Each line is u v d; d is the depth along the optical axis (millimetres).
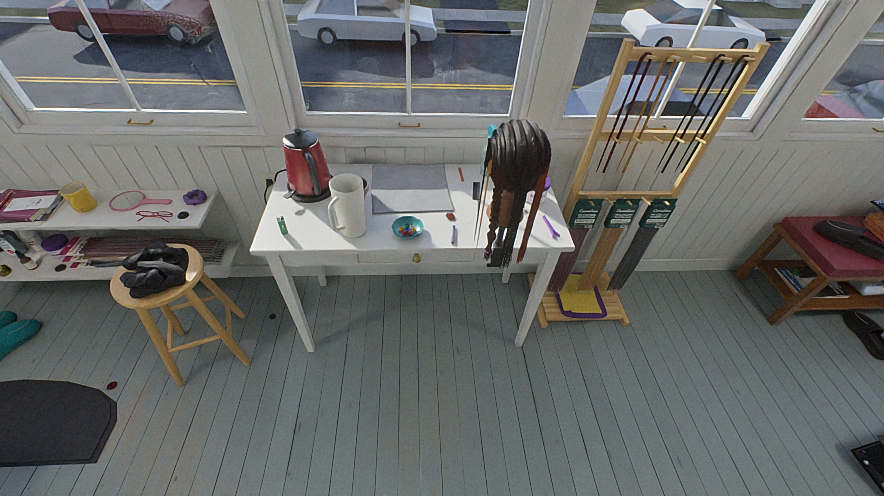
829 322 2102
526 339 1955
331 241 1336
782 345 1992
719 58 1213
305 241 1331
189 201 1641
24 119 1503
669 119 1652
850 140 1730
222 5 1234
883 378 1889
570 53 1396
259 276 2156
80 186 1597
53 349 1817
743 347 1975
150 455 1533
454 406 1712
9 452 1511
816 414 1754
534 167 1016
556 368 1855
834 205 2004
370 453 1570
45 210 1593
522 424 1672
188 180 1690
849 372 1903
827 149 1752
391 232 1378
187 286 1410
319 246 1318
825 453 1642
